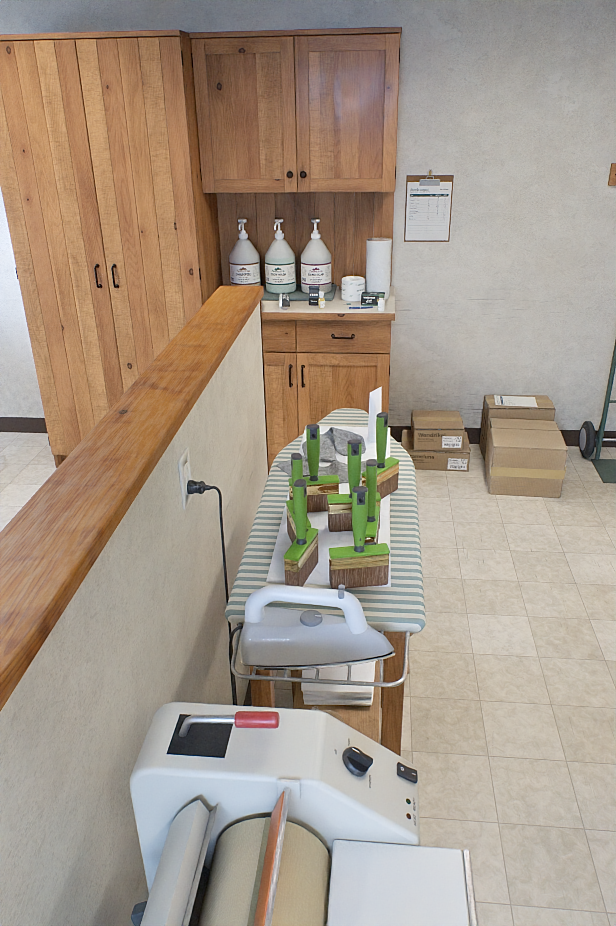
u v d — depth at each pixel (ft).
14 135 10.659
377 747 3.503
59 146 10.665
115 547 3.707
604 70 10.938
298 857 3.058
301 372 11.578
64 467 3.989
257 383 7.825
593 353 12.837
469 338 12.932
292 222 12.301
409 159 11.738
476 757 7.269
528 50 10.918
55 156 10.733
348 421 7.559
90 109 10.403
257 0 10.970
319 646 4.319
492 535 10.925
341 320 11.271
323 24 11.025
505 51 10.952
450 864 3.133
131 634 3.989
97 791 3.555
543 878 6.136
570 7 10.631
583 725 7.613
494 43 10.920
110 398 12.386
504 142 11.497
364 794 3.223
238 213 12.321
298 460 5.103
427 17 10.856
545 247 12.132
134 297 11.564
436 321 12.854
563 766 7.154
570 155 11.488
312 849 3.135
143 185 10.794
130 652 3.981
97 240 11.220
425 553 10.525
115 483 3.811
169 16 11.174
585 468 12.823
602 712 7.768
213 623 6.013
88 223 11.119
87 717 3.404
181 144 10.492
